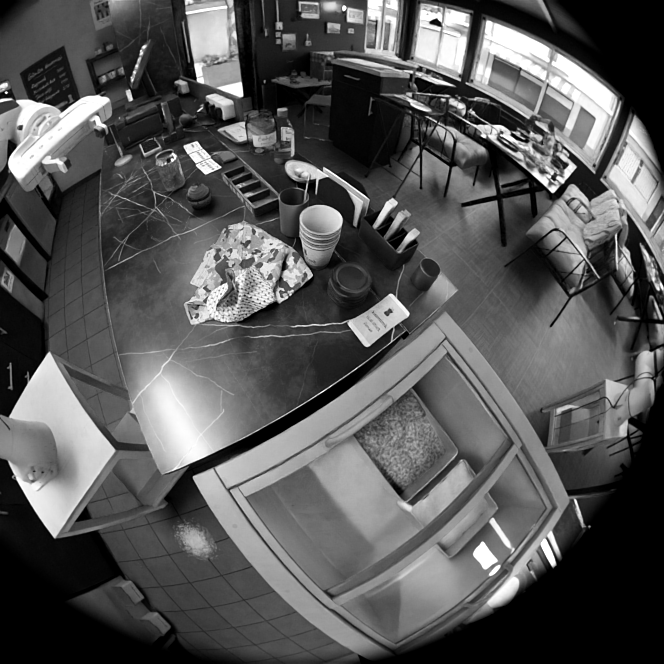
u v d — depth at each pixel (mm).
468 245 1744
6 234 1161
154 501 727
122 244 570
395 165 2374
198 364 404
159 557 660
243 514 282
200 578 610
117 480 904
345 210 555
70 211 2240
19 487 412
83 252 1839
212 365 403
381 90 1601
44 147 225
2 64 691
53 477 322
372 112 1801
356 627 120
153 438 329
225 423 349
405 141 2383
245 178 664
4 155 221
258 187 653
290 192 520
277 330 436
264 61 2680
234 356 412
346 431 323
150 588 498
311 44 2712
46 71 1223
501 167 2603
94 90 1824
